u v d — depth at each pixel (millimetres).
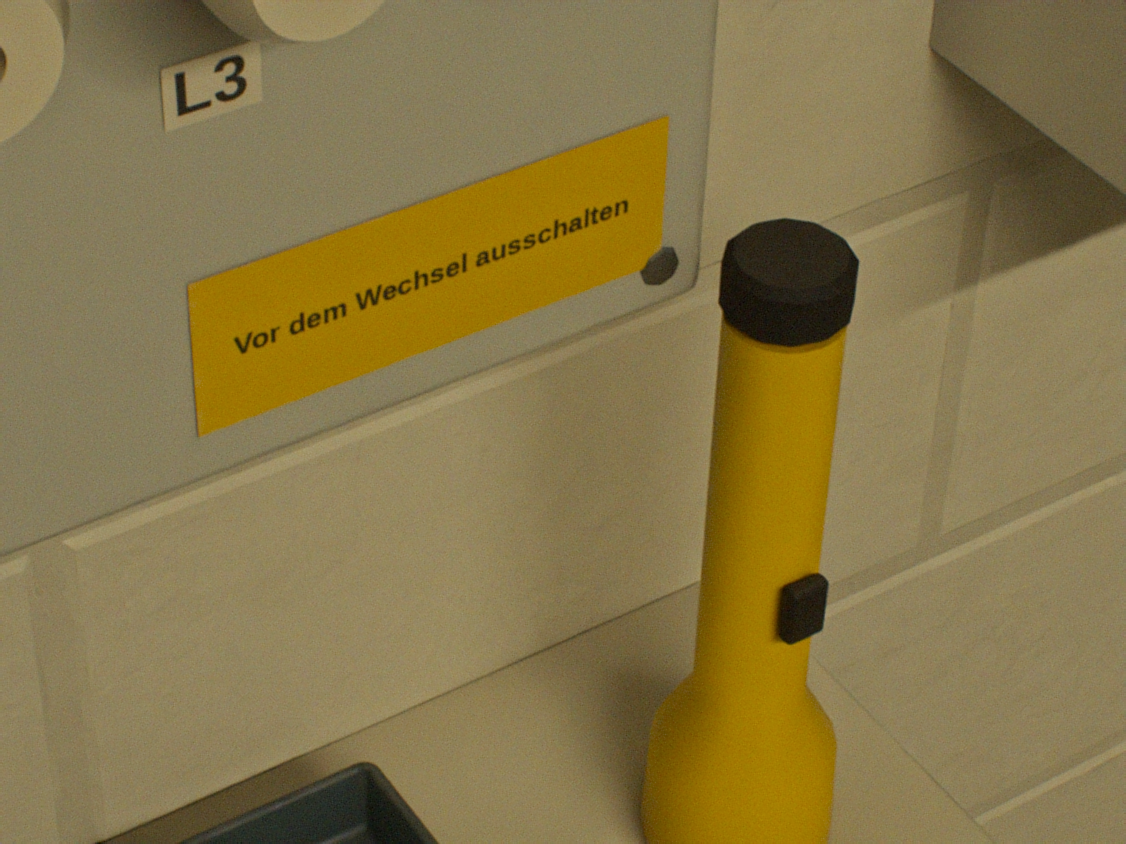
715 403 575
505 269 528
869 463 734
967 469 761
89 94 452
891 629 784
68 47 445
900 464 742
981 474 766
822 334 549
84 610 604
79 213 465
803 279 545
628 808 661
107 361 486
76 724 625
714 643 607
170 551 608
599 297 547
